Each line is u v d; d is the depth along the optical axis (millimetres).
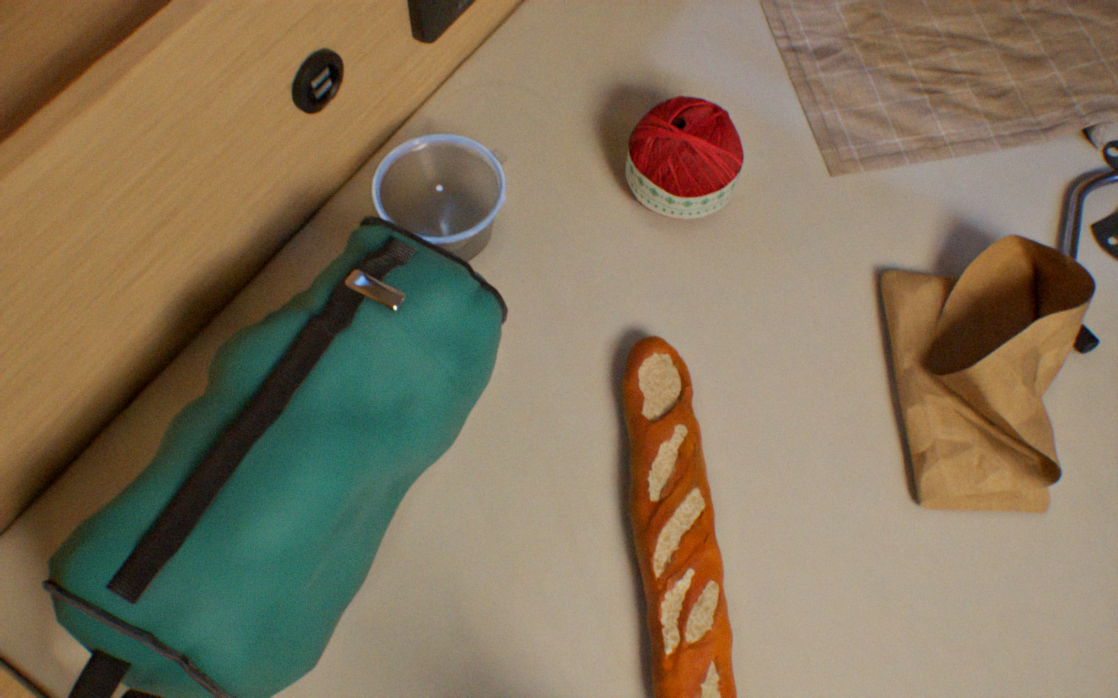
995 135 688
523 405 594
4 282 470
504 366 606
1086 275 570
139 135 494
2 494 543
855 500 570
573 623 537
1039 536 562
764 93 705
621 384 601
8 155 447
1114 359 613
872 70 714
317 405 473
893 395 600
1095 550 559
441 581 547
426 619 537
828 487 574
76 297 514
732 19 736
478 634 534
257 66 540
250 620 452
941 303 608
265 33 532
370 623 536
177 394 595
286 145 596
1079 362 612
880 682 525
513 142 682
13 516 559
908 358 592
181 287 581
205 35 497
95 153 476
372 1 595
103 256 515
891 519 565
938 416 572
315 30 565
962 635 537
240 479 454
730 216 657
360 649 530
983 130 690
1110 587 549
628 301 627
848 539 560
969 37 729
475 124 689
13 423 522
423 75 683
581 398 597
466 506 566
